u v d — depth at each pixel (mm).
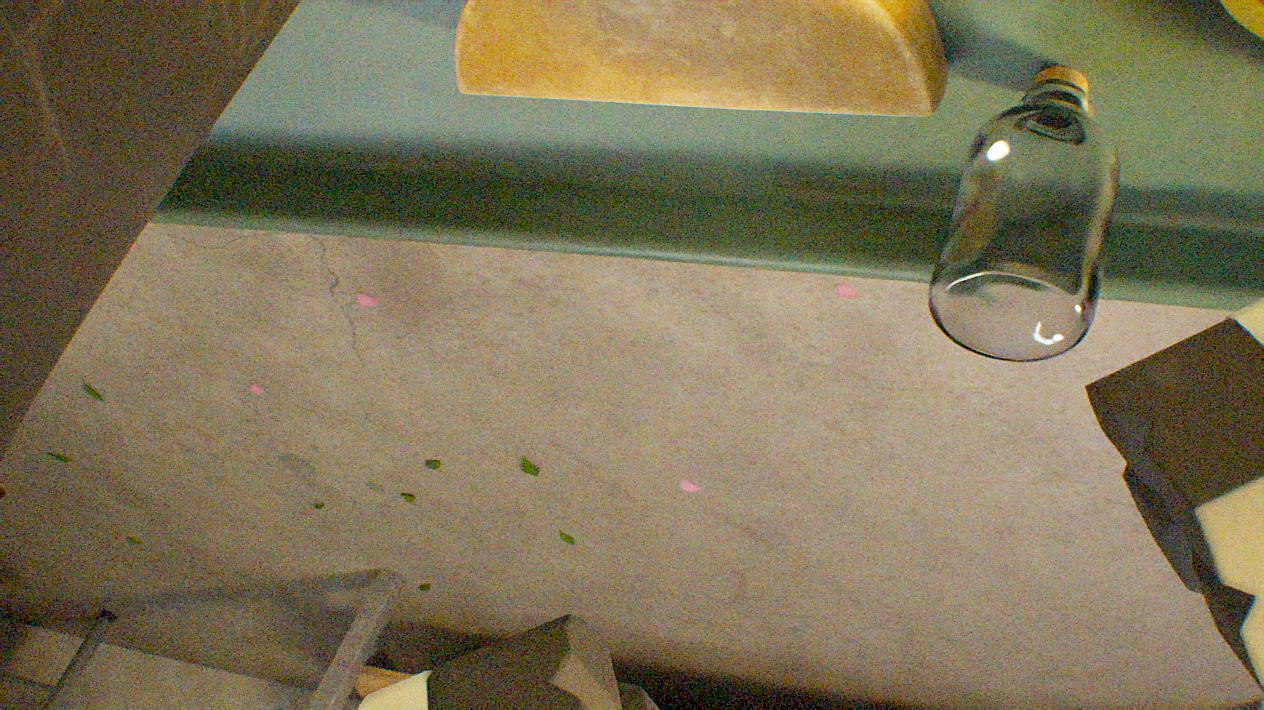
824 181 485
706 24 410
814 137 471
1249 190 433
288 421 2292
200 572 2874
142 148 244
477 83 452
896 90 411
